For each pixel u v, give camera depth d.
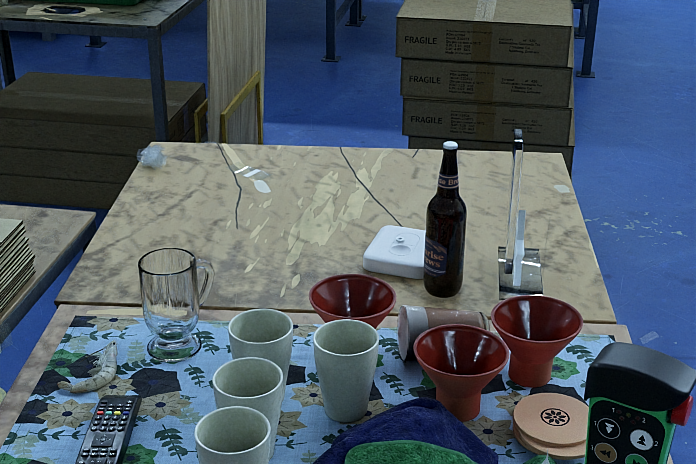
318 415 1.278
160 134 2.992
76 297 1.535
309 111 4.094
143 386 1.331
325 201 1.837
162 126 2.979
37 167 3.255
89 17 2.918
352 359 1.205
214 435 1.113
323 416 1.276
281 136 3.854
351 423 1.264
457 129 2.689
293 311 1.508
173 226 1.746
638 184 3.480
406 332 1.350
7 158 3.259
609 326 1.469
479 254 1.661
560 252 1.669
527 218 1.779
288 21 5.268
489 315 1.494
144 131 3.133
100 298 1.532
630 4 5.603
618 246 3.077
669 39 5.012
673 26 5.218
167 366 1.371
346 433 1.178
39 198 3.309
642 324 2.687
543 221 1.769
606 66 4.628
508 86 2.619
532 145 2.683
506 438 1.239
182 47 4.857
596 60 4.706
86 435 1.207
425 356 1.268
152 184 1.899
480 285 1.572
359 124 3.969
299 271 1.608
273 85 4.374
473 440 1.205
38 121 3.181
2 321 1.483
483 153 2.039
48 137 3.201
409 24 2.587
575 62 4.678
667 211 3.293
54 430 1.249
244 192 1.870
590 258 1.651
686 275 2.921
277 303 1.522
